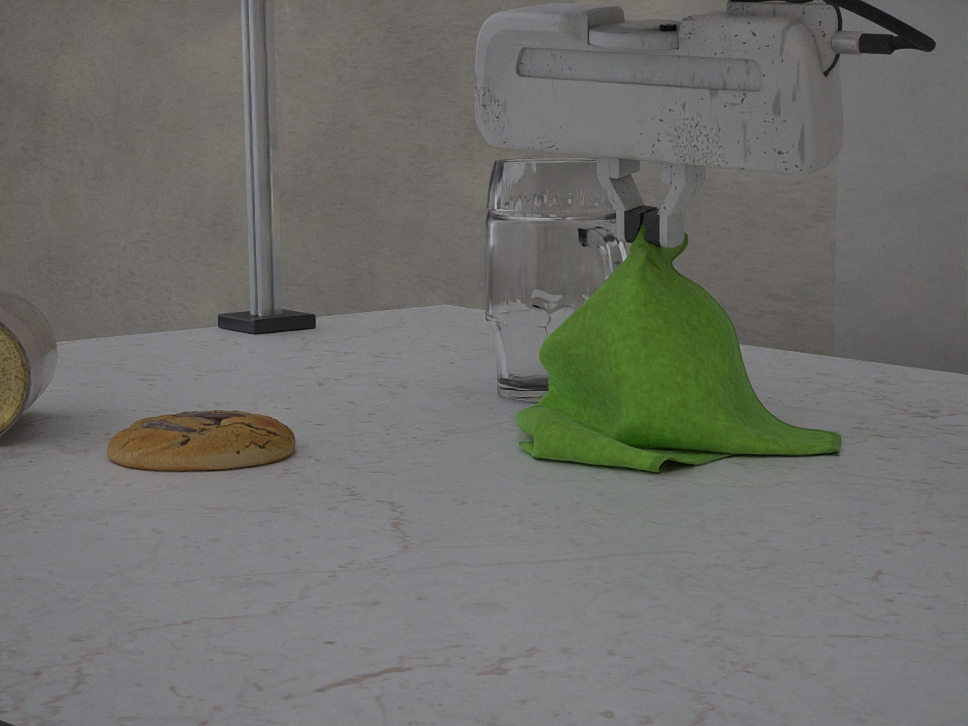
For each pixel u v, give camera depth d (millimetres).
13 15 2438
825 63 787
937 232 1252
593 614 575
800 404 988
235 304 2041
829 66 788
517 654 533
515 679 509
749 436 832
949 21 1225
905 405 980
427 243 1734
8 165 2504
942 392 1025
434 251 1726
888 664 519
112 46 2215
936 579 614
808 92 782
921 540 670
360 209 1819
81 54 2286
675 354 840
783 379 1082
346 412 977
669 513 720
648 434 838
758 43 790
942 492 754
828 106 795
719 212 1418
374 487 777
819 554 650
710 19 803
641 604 586
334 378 1106
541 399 923
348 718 478
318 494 764
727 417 835
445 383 1080
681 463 824
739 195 1399
